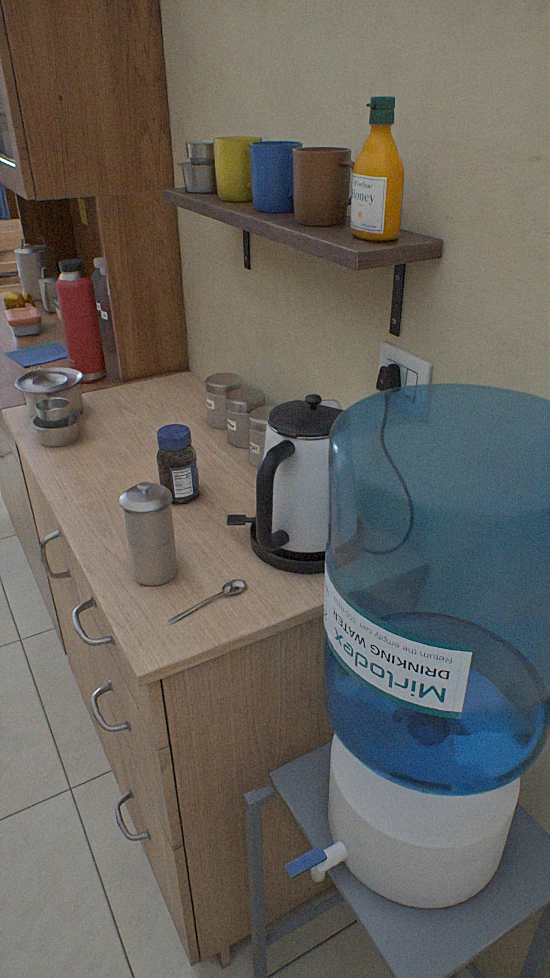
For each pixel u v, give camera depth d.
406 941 0.818
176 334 1.673
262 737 1.048
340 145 0.961
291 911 1.420
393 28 0.814
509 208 0.734
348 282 1.031
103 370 1.663
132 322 1.604
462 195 0.788
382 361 0.993
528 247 0.726
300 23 0.968
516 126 0.700
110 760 1.596
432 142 0.807
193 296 1.588
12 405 1.543
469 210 0.784
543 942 0.968
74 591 1.328
